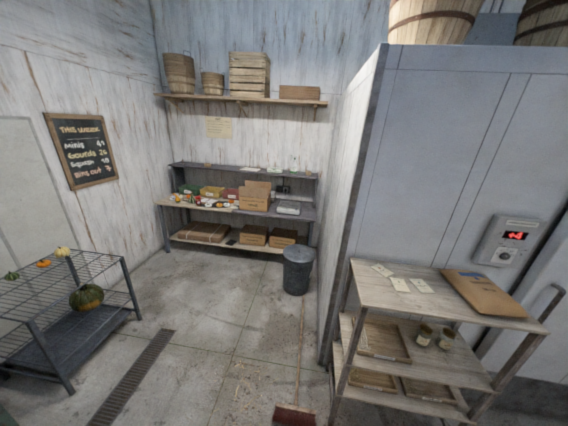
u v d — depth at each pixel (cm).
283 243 321.8
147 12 273.2
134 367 183.4
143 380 175.1
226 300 258.2
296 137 313.0
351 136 151.6
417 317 158.1
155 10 276.9
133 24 255.4
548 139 104.0
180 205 300.1
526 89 97.9
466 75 99.0
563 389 153.5
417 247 136.2
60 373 152.4
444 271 128.3
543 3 102.5
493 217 121.0
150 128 299.4
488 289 109.9
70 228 211.5
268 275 305.2
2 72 155.1
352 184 127.3
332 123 298.7
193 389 171.3
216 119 319.3
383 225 133.7
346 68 271.5
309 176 301.0
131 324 221.3
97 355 191.1
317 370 190.1
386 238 136.9
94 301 188.8
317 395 172.4
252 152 331.2
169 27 282.0
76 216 215.9
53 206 195.3
